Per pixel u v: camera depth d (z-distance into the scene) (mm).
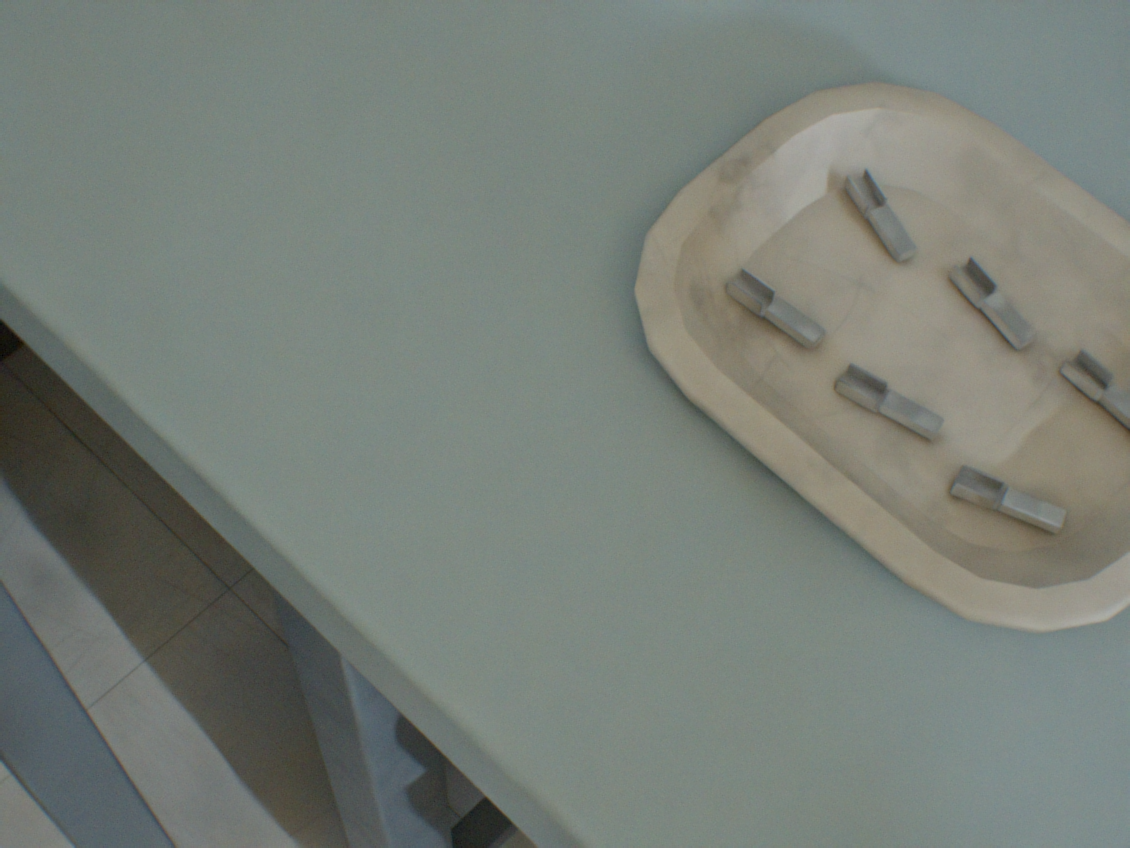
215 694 1288
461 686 356
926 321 394
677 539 371
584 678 357
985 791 350
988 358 390
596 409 384
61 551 1333
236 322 391
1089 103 426
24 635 702
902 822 347
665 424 383
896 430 381
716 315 391
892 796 349
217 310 392
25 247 397
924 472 377
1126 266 391
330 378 385
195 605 1318
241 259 398
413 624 361
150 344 387
